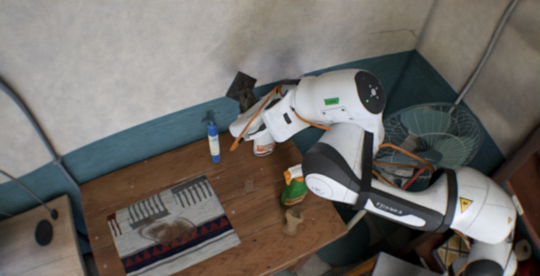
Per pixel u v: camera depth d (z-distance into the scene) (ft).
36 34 1.426
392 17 3.484
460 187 1.372
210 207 3.152
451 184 1.379
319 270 5.299
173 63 2.556
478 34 3.109
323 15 2.955
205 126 3.522
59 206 2.785
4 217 2.535
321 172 1.478
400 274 3.433
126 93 2.517
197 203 3.156
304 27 2.983
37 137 2.104
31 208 2.701
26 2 1.268
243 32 2.674
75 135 2.483
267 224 3.150
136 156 3.286
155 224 2.942
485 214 1.297
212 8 2.290
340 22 3.160
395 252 4.664
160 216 3.003
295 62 3.380
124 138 2.954
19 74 1.546
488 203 1.298
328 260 5.367
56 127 2.227
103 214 2.894
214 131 2.995
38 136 2.107
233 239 2.988
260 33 2.782
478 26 3.041
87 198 2.954
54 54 1.660
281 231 3.122
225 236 2.994
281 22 2.787
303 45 3.206
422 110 2.520
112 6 1.739
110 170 3.208
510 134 3.144
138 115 2.819
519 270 2.787
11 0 1.236
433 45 3.988
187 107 3.113
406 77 4.780
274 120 1.668
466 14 3.143
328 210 3.326
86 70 2.039
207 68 2.821
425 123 2.479
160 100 2.829
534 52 2.326
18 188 2.339
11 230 2.418
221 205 3.202
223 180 3.373
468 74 3.580
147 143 3.219
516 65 2.668
